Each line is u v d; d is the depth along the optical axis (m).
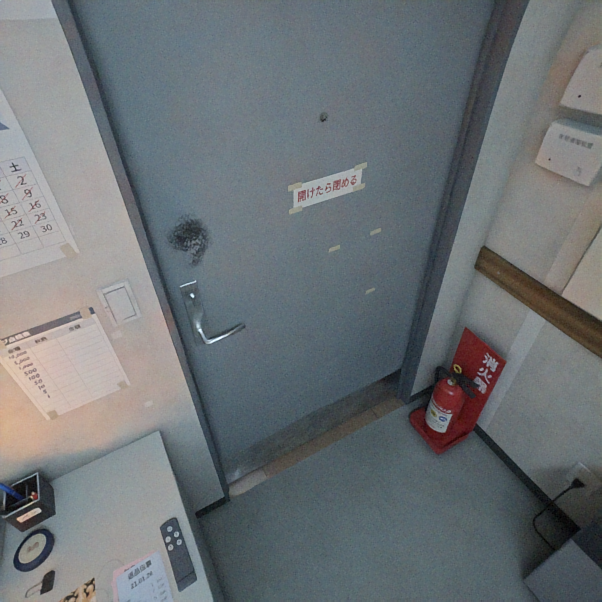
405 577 1.611
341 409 1.963
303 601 1.574
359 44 0.927
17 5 0.601
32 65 0.640
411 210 1.345
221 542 1.724
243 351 1.377
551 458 1.643
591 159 1.097
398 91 1.049
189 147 0.887
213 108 0.862
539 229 1.340
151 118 0.818
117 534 1.104
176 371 1.191
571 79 1.082
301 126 0.981
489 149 1.246
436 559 1.647
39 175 0.729
